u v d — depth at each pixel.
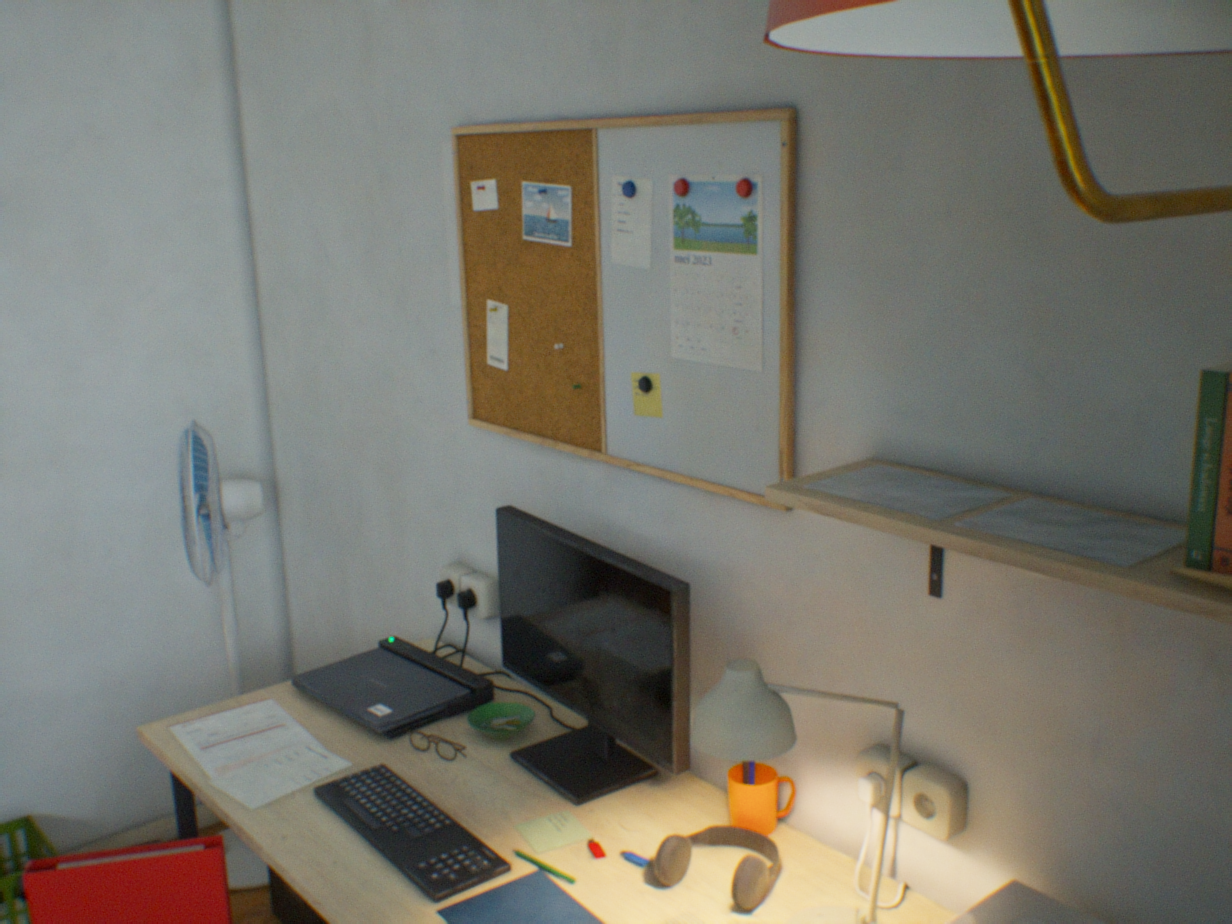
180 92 3.159
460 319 2.603
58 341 3.077
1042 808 1.691
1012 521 1.496
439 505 2.808
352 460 3.102
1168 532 1.438
